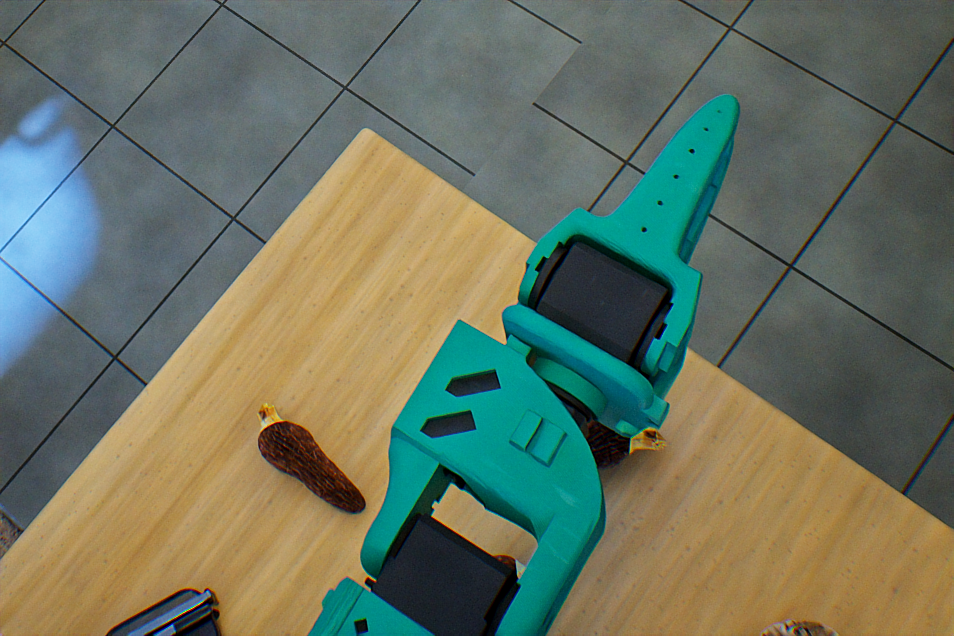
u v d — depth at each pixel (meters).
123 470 0.724
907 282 1.529
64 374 1.674
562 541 0.419
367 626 0.418
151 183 1.768
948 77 1.625
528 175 1.673
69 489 0.726
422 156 1.711
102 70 1.859
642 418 0.439
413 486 0.435
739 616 0.637
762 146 1.631
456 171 1.693
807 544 0.645
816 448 0.663
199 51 1.843
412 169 0.769
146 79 1.840
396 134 1.732
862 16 1.681
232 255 1.701
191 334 0.752
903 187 1.577
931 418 1.461
